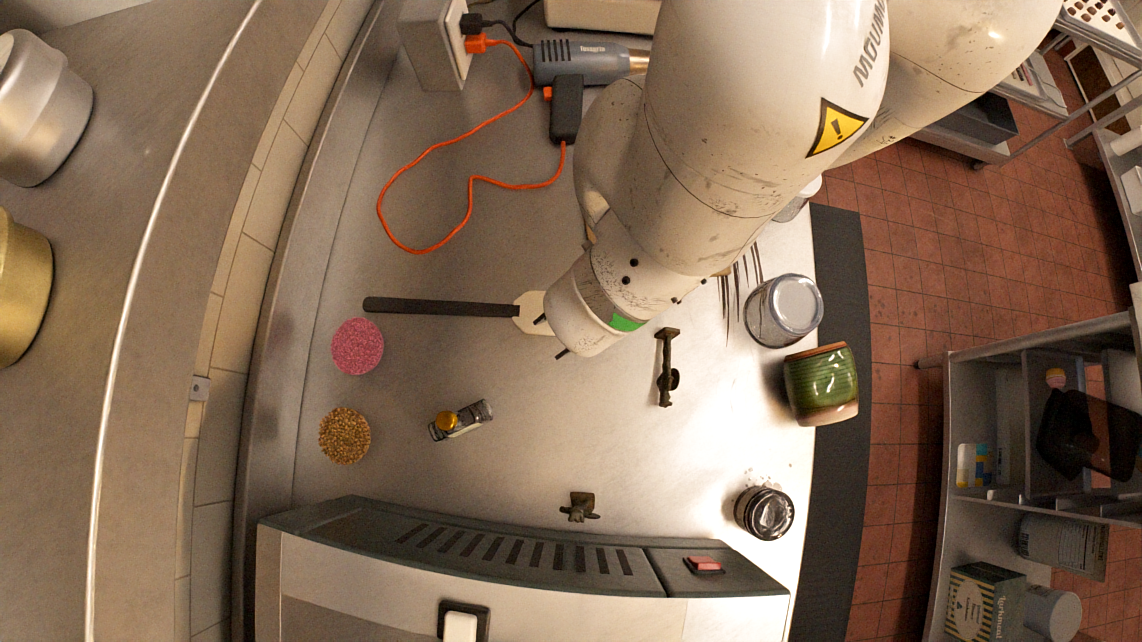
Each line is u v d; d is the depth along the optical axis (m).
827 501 1.302
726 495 0.494
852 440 1.343
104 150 0.090
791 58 0.090
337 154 0.548
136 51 0.100
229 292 0.401
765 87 0.097
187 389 0.101
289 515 0.342
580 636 0.286
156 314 0.089
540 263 0.563
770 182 0.134
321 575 0.298
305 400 0.531
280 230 0.480
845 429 1.354
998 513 1.069
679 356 0.533
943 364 1.226
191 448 0.348
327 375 0.538
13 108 0.069
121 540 0.074
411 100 0.630
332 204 0.560
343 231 0.582
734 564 0.364
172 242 0.092
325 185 0.534
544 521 0.494
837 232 1.516
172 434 0.095
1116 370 0.776
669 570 0.349
